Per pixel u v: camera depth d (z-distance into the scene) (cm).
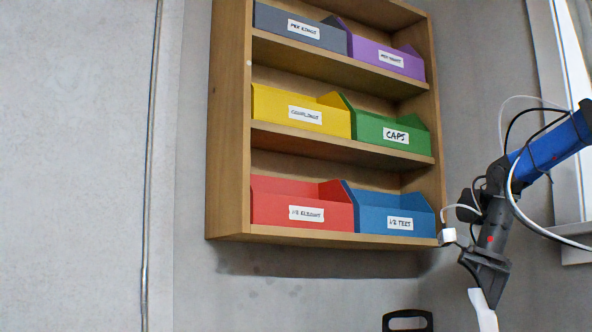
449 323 145.8
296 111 123.8
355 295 142.4
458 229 148.1
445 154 154.8
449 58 157.4
